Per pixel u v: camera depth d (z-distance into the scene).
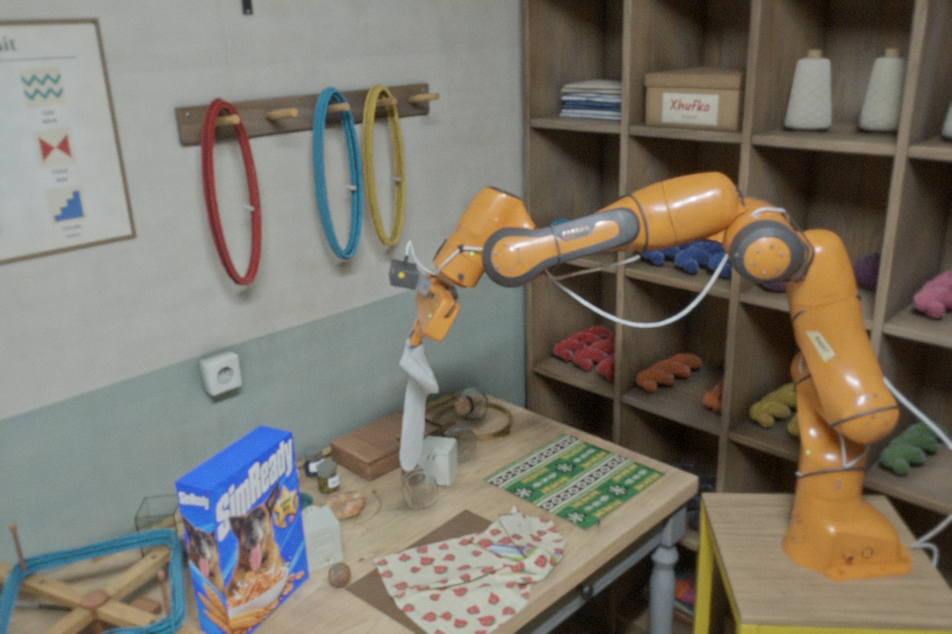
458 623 1.432
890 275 1.651
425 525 1.720
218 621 1.388
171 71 1.568
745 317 1.950
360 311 2.024
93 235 1.526
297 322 1.899
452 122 2.105
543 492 1.818
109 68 1.487
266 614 1.463
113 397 1.624
